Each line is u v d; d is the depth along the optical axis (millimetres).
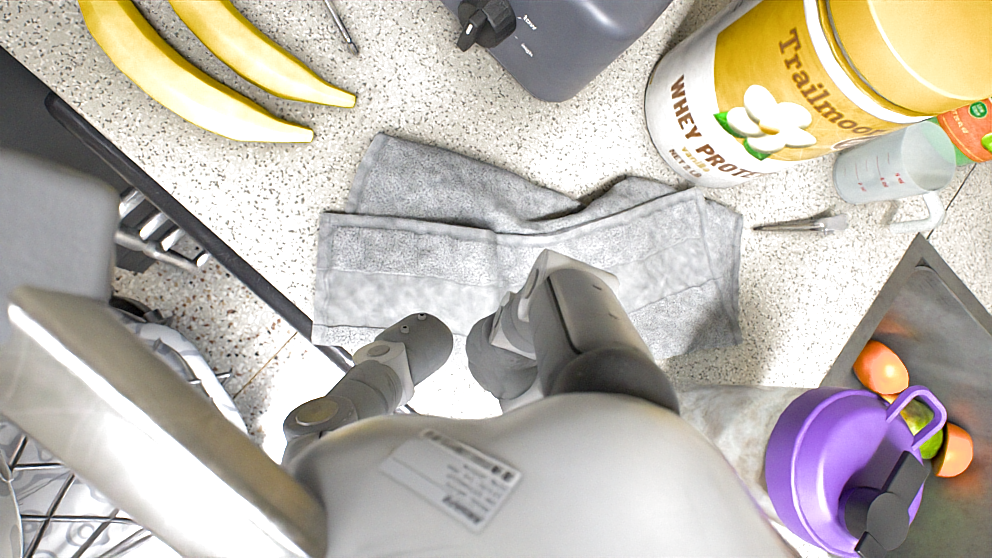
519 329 144
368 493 64
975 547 678
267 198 414
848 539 310
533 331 113
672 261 488
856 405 322
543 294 118
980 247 614
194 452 55
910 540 735
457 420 76
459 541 59
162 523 57
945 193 605
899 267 578
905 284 630
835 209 561
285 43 425
